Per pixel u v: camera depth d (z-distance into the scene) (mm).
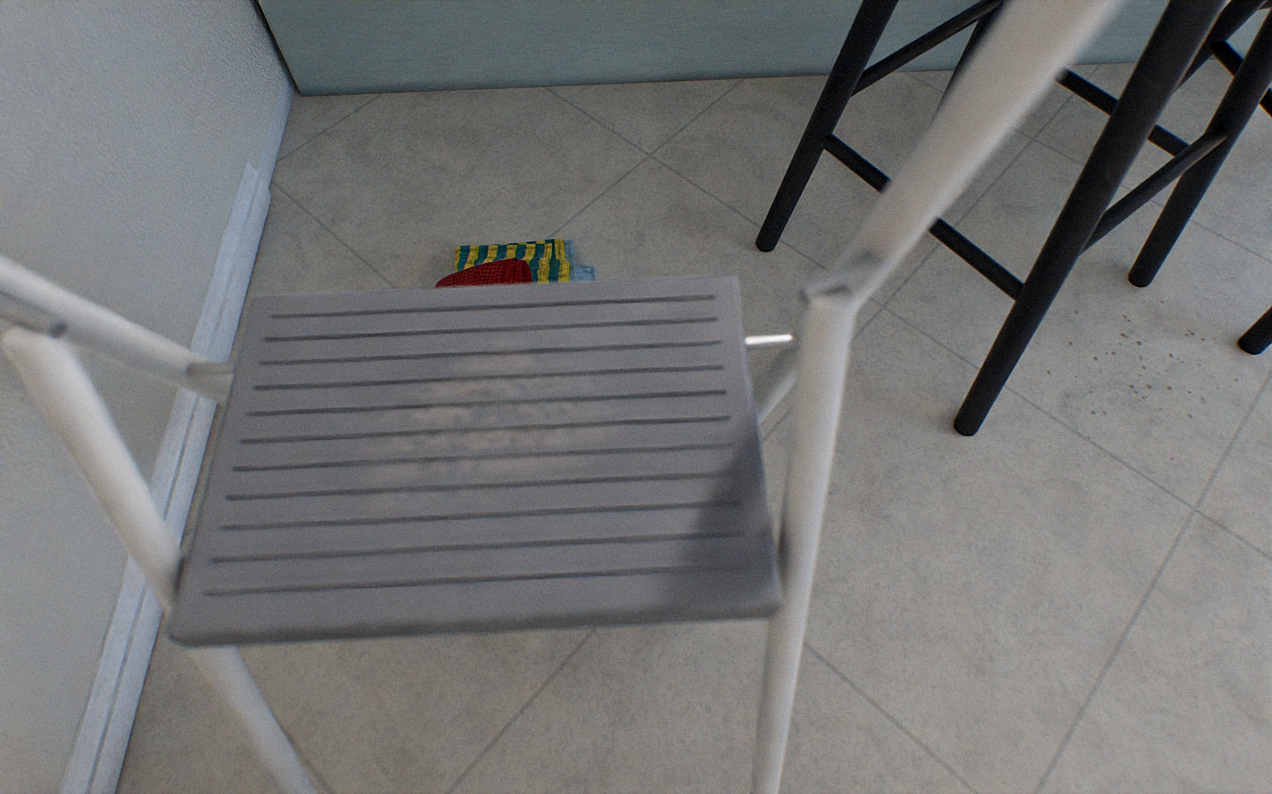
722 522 392
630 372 437
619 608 371
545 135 1175
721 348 445
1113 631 797
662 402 427
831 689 771
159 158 859
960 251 795
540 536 388
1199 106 1195
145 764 742
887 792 725
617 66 1205
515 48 1169
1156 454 898
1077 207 667
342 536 390
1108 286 1021
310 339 451
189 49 929
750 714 760
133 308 801
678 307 460
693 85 1230
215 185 976
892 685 773
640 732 753
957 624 802
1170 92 581
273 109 1152
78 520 708
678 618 377
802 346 331
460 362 442
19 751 629
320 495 401
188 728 758
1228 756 738
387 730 756
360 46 1153
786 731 500
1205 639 792
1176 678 774
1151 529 852
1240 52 1239
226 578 380
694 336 449
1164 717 756
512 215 1094
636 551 385
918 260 1046
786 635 434
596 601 372
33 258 668
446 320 457
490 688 774
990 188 1112
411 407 427
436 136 1177
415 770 738
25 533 645
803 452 355
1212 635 794
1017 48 197
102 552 738
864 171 850
